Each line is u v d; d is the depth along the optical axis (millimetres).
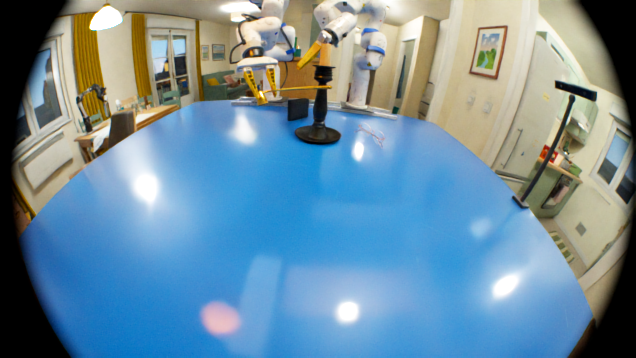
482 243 273
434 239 284
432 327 160
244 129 615
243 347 134
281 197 344
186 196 310
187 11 2153
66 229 137
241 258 229
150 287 154
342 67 1289
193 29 2766
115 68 1377
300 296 197
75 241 135
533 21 352
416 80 3048
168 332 118
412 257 254
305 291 203
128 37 1352
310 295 199
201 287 180
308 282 214
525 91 650
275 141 546
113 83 1449
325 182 397
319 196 357
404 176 451
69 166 924
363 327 168
